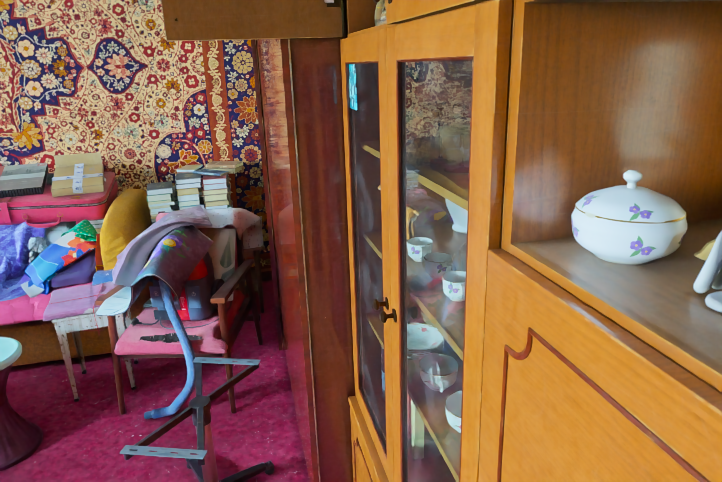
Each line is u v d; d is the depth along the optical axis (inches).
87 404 98.44
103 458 84.53
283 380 103.87
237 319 101.66
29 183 115.04
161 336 91.04
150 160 135.13
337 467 68.68
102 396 100.71
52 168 130.05
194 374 88.72
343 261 60.29
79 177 118.84
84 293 101.41
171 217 100.90
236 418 93.09
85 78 126.00
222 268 104.23
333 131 55.63
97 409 96.88
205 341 89.67
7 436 84.05
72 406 98.00
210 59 131.24
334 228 58.86
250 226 111.28
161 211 109.12
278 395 99.19
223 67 132.54
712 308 17.38
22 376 108.30
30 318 103.28
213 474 73.30
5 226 112.36
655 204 20.47
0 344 85.37
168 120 133.22
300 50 52.48
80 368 110.51
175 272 85.58
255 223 111.83
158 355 93.09
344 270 60.65
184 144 135.61
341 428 67.02
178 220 93.49
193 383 89.21
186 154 136.47
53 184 115.07
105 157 131.94
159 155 135.29
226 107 135.36
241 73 133.88
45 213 112.61
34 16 120.02
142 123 132.06
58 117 127.17
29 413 96.39
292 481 78.55
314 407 65.05
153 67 129.10
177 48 128.83
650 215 20.15
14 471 82.40
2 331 105.91
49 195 114.54
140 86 129.58
